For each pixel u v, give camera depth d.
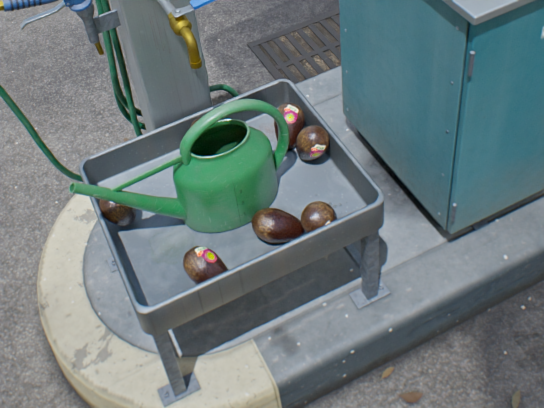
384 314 1.744
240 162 1.540
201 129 1.502
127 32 1.611
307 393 1.722
